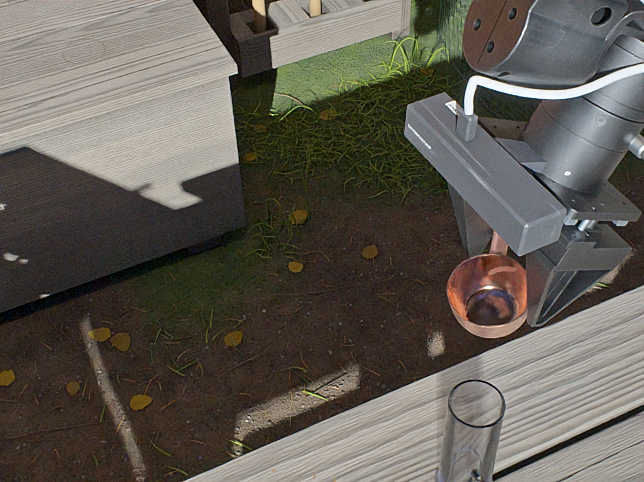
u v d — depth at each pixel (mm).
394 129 2216
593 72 545
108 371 1773
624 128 575
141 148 1694
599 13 541
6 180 1613
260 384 1748
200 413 1709
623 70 547
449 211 2038
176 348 1806
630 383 756
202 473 712
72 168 1657
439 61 2395
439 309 1854
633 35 548
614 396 749
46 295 1833
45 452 1662
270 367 1773
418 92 2317
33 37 1717
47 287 1820
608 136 576
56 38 1707
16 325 1859
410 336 1814
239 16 2265
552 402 746
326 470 711
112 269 1864
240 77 2372
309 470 711
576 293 644
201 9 2198
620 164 2123
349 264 1944
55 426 1698
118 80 1620
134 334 1834
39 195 1665
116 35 1710
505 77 542
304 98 2315
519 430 730
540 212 537
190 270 1941
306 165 2140
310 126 2233
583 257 592
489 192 551
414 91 2320
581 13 520
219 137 1758
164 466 1638
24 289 1797
